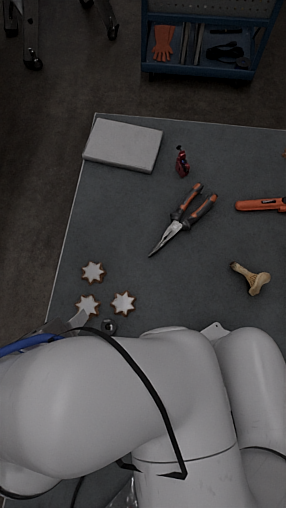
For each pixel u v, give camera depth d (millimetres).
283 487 249
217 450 186
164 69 1804
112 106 1899
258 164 782
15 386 163
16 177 1727
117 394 157
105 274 683
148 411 165
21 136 1834
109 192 763
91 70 2022
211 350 222
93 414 148
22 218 1630
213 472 180
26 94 1960
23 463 161
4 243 1579
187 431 186
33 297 1471
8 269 1527
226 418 201
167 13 1536
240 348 361
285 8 2197
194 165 786
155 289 671
